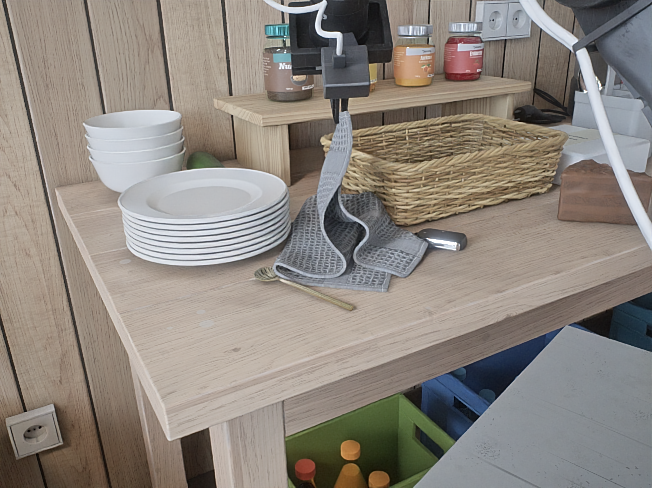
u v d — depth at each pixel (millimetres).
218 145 1100
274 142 923
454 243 680
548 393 485
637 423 448
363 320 549
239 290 613
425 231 713
